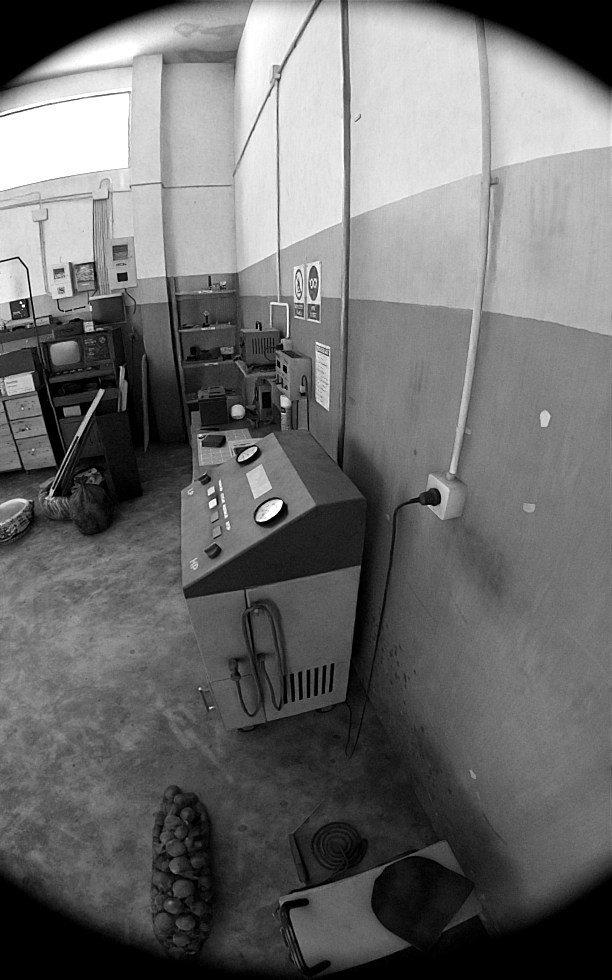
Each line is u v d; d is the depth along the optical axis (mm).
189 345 4045
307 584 1030
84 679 1575
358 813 1106
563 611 542
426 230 730
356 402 1282
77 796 1066
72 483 2987
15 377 3064
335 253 1233
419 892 562
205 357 3845
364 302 1094
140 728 1388
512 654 671
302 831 1048
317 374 1638
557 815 506
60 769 1152
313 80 1059
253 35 1747
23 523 2583
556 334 488
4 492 3228
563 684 537
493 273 582
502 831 665
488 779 740
